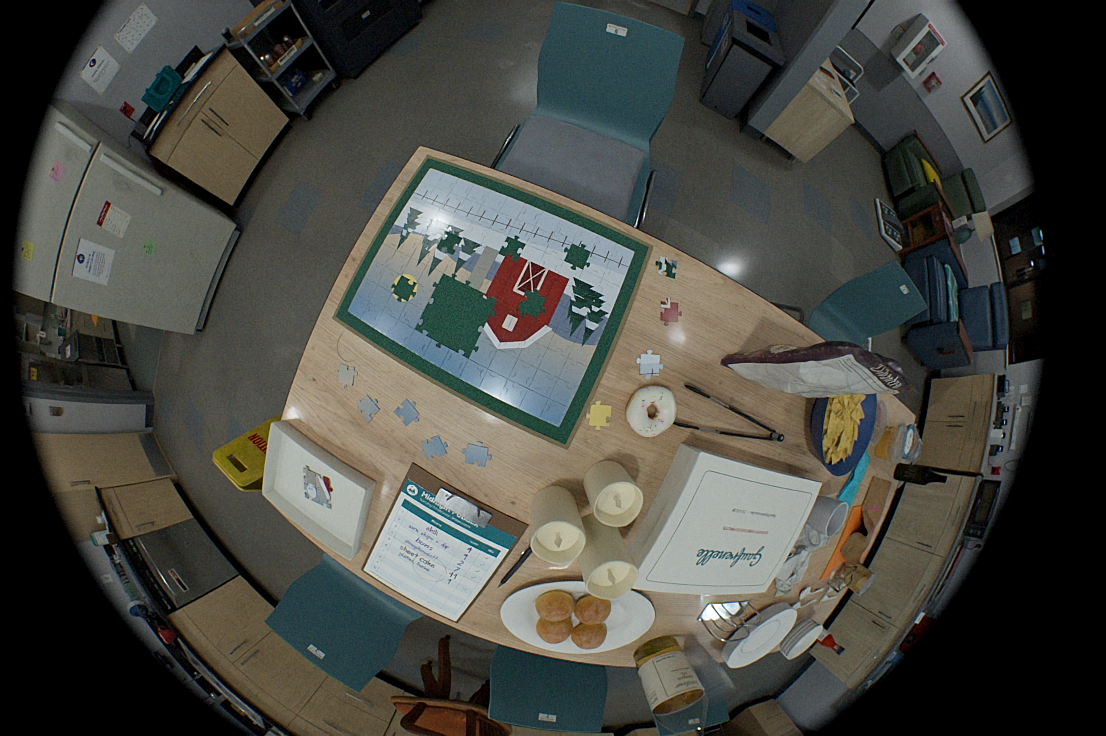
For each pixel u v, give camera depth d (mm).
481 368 456
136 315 663
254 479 570
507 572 385
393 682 686
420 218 513
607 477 363
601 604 333
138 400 915
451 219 511
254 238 1358
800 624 237
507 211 512
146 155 685
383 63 1640
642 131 739
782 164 1399
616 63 599
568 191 651
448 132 1444
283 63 1087
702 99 1453
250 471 585
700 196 1338
